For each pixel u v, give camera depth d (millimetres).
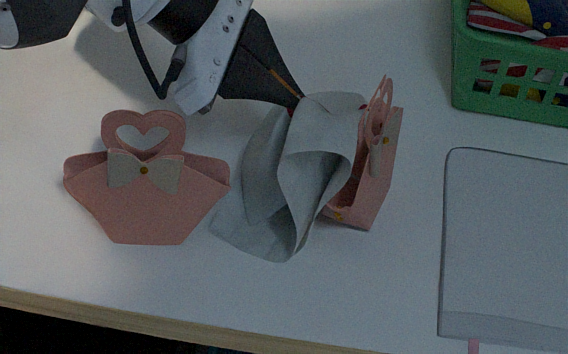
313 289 715
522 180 809
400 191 791
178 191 698
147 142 805
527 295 721
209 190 699
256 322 691
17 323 1453
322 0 962
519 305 719
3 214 738
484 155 826
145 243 728
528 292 724
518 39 943
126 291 699
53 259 713
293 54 899
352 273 729
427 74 897
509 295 718
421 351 685
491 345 692
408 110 860
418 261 742
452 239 756
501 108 851
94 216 710
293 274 724
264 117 837
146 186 693
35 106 824
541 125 863
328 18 942
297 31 924
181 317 688
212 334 695
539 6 917
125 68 867
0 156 780
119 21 612
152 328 701
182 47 641
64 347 1328
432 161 818
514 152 835
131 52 883
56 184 764
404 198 786
